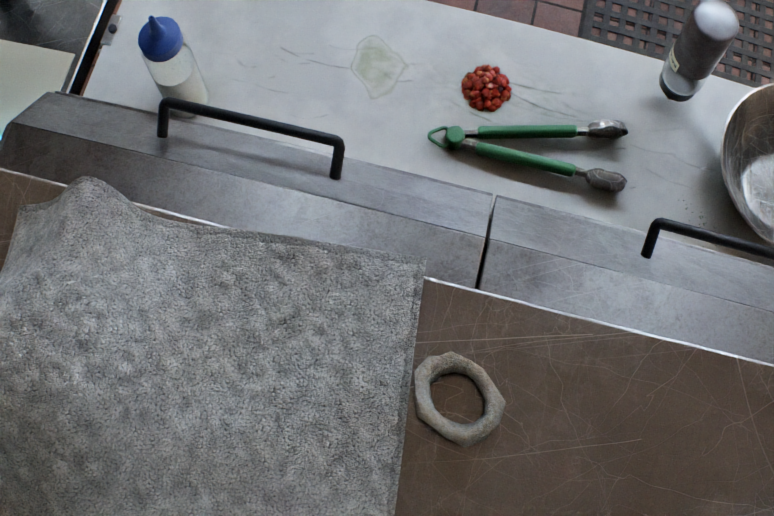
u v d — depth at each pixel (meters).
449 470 0.430
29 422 0.382
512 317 0.452
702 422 0.437
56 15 1.239
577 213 1.145
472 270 0.940
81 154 0.972
